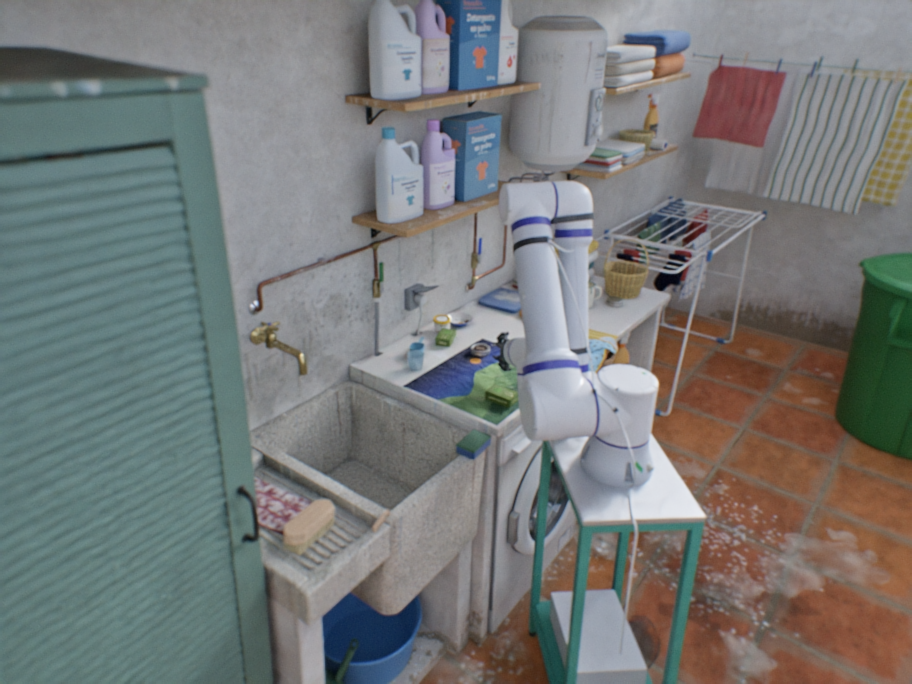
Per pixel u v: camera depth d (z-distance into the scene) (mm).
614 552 2878
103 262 1124
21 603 1184
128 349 1196
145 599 1379
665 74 3404
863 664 2482
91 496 1220
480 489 2137
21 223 1013
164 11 1602
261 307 1991
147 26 1581
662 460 2003
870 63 4025
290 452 2244
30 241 1027
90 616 1290
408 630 2451
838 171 3685
